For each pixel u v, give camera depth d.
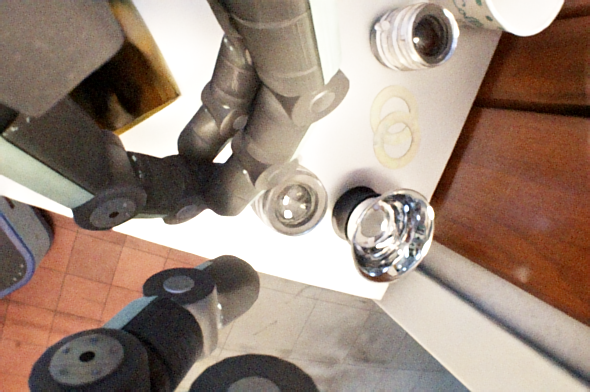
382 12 0.260
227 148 0.251
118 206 0.120
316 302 1.467
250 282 0.131
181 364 0.094
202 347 0.107
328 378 1.636
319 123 0.269
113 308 1.172
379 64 0.272
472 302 0.290
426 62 0.230
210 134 0.156
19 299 1.048
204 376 0.060
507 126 0.286
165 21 0.212
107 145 0.122
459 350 0.267
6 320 1.050
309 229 0.238
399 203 0.272
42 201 0.216
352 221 0.268
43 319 1.094
